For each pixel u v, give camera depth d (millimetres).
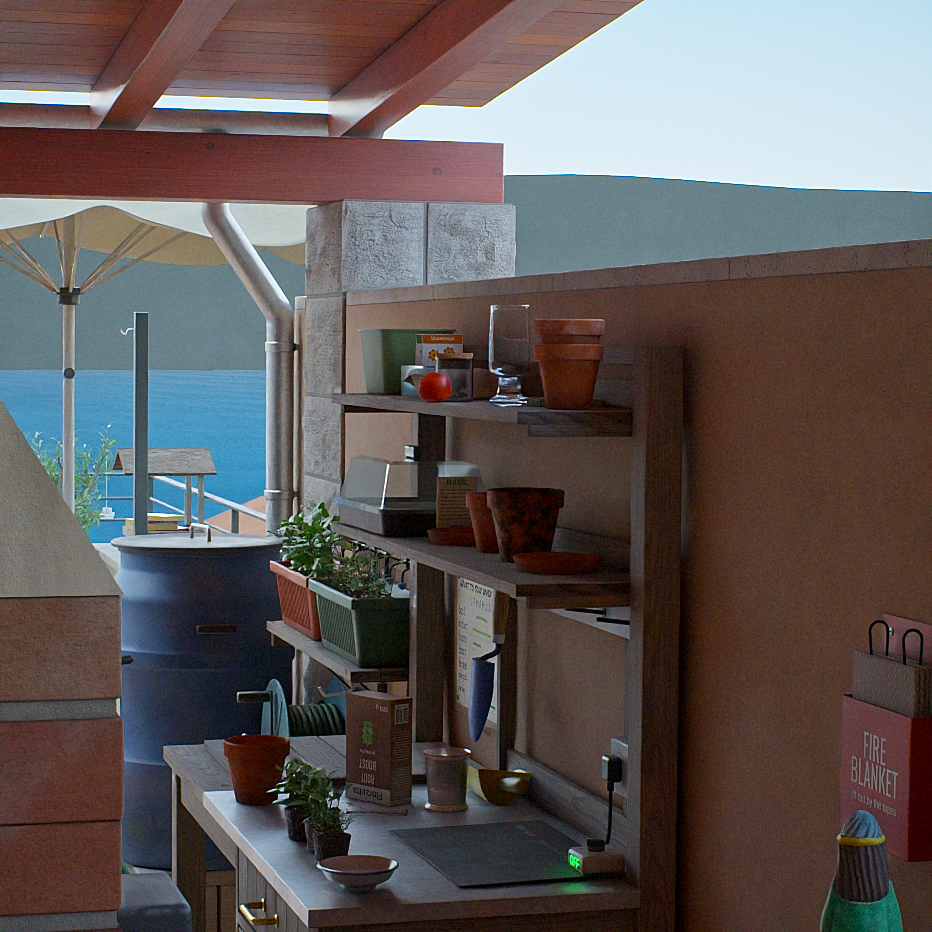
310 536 5409
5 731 1406
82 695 1418
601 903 3476
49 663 1412
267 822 3968
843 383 2991
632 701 3530
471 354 4006
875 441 2903
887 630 2823
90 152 5701
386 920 3386
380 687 5315
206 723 5775
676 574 3496
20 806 1411
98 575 1418
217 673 5775
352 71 5752
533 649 4276
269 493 6275
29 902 1416
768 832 3232
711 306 3427
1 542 1404
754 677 3278
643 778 3499
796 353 3133
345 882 3452
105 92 5641
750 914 3295
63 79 5792
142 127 6020
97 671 1420
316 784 3825
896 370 2845
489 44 4903
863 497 2936
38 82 5823
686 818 3534
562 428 3498
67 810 1419
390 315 5308
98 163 5708
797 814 3137
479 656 4586
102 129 5710
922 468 2780
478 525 4015
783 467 3177
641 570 3489
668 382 3476
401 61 5361
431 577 4784
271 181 5828
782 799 3185
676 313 3565
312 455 6043
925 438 2772
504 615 4209
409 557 4103
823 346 3050
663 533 3487
